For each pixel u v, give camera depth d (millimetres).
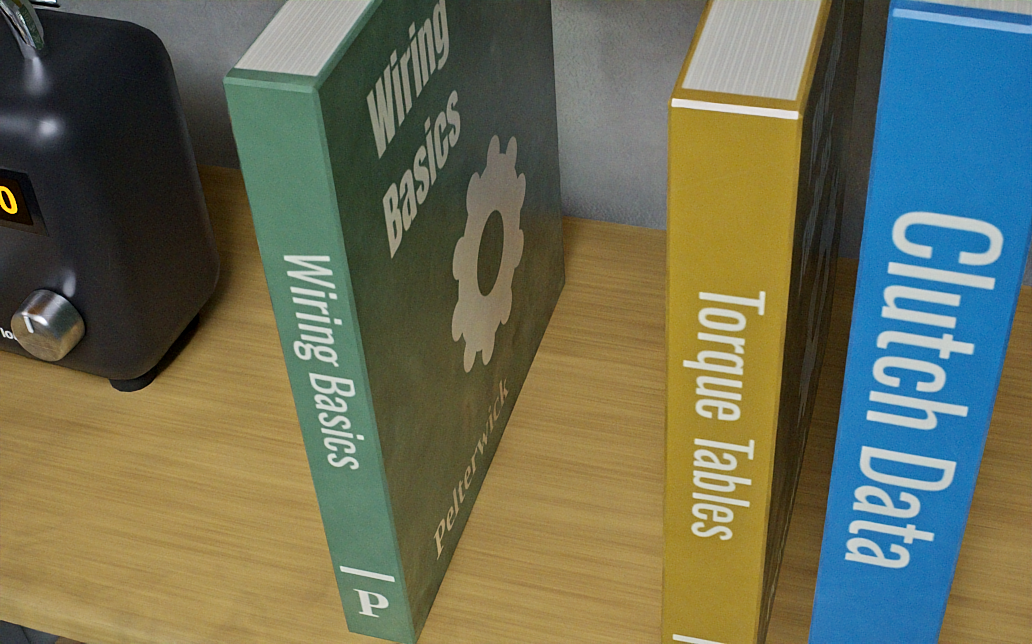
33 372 647
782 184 343
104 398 632
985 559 543
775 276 362
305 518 576
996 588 533
